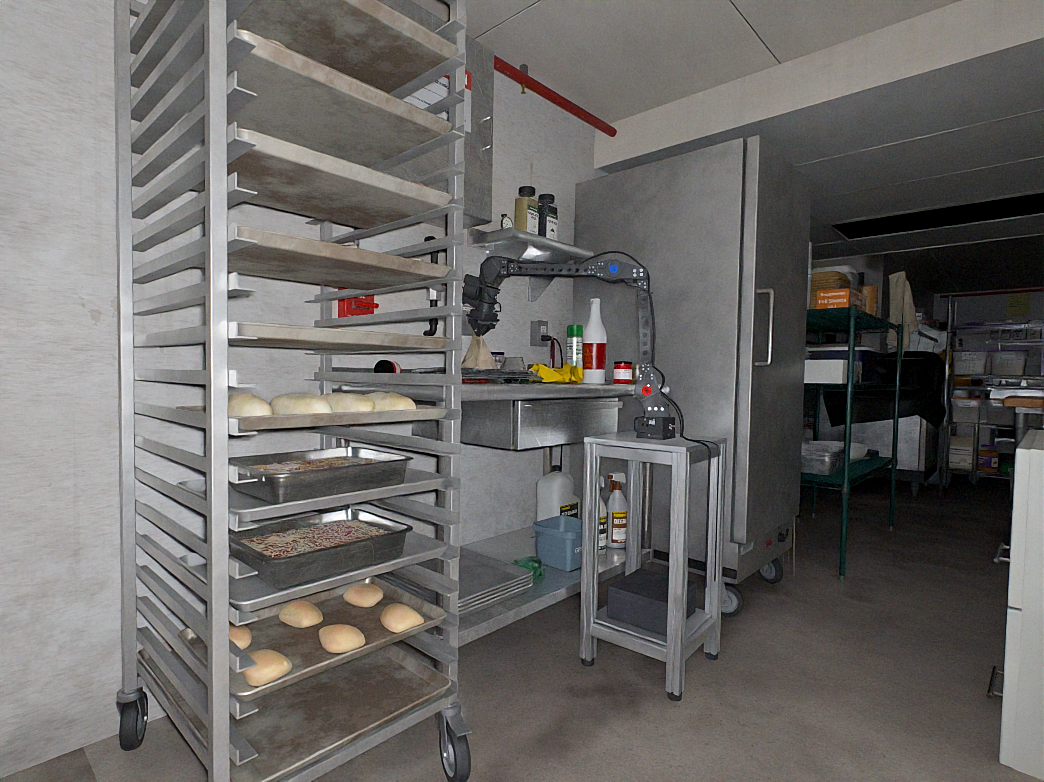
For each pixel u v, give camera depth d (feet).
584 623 5.741
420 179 4.077
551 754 4.397
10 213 3.959
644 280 5.710
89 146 4.270
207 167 2.831
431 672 4.201
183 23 3.478
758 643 6.303
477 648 6.079
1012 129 7.453
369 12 3.368
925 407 14.023
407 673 4.291
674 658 5.152
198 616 3.541
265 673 3.190
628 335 7.627
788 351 7.460
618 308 7.729
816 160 8.614
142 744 4.434
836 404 15.209
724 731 4.720
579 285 8.178
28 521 4.097
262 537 3.867
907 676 5.650
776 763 4.338
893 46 6.255
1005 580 8.450
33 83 4.021
